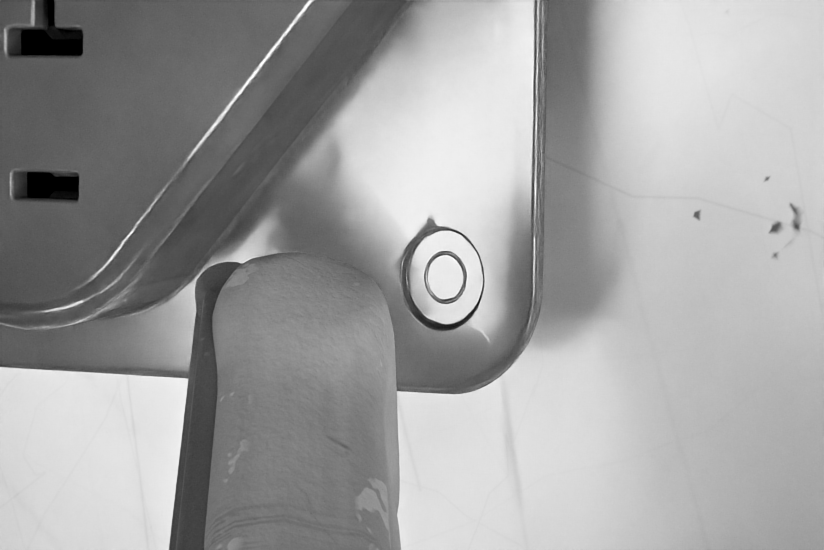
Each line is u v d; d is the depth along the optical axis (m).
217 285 0.096
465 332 0.165
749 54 0.183
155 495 0.207
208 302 0.095
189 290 0.173
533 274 0.163
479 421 0.195
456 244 0.166
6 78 0.155
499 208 0.163
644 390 0.189
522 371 0.193
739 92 0.183
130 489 0.208
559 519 0.193
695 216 0.186
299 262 0.096
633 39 0.186
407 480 0.198
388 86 0.165
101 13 0.152
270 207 0.169
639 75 0.186
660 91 0.186
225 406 0.086
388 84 0.165
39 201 0.156
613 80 0.187
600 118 0.188
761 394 0.185
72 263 0.155
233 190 0.162
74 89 0.154
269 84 0.149
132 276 0.155
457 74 0.163
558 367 0.192
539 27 0.161
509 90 0.162
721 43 0.184
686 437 0.188
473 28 0.162
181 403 0.205
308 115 0.164
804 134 0.182
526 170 0.162
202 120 0.150
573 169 0.189
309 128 0.167
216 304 0.094
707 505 0.188
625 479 0.190
